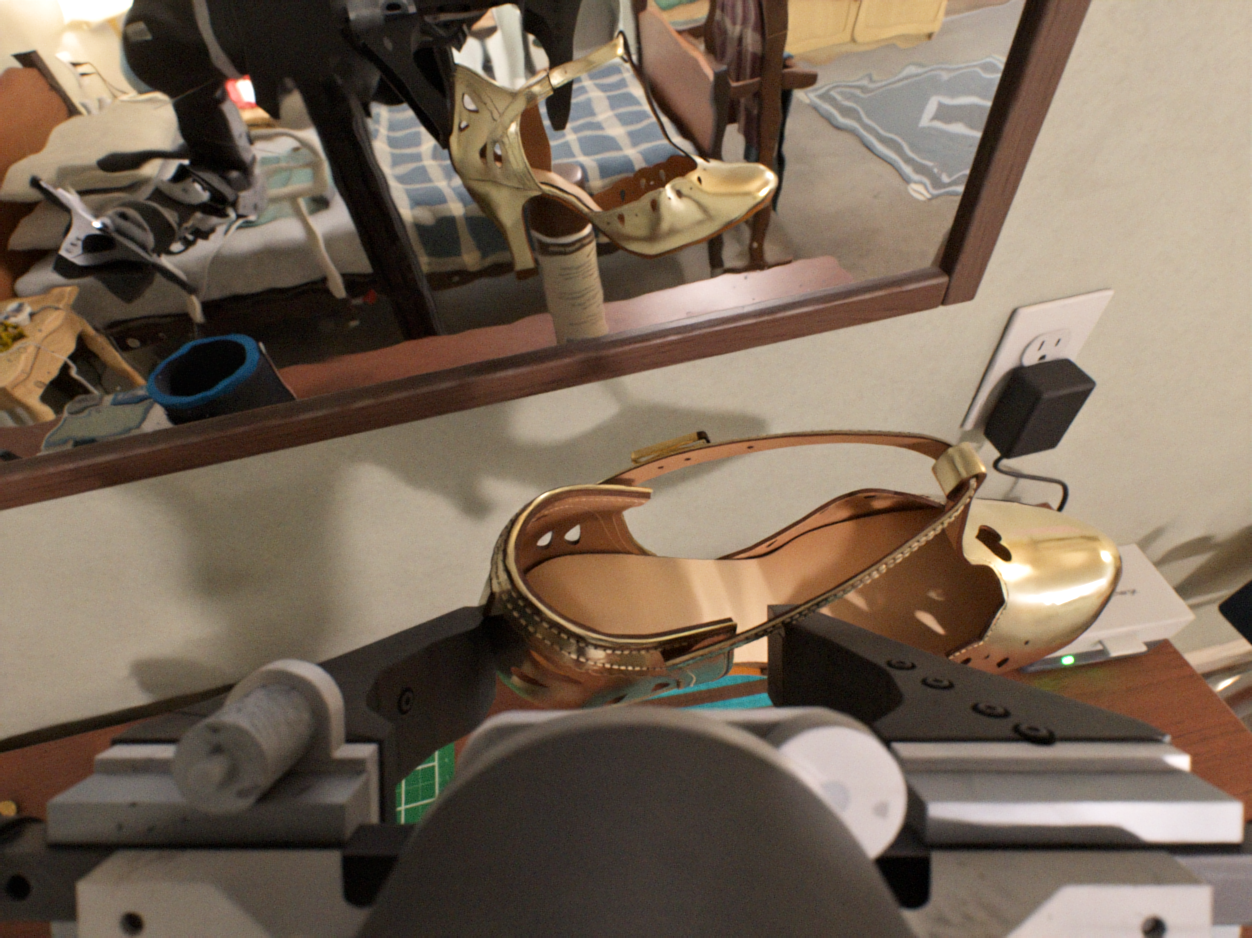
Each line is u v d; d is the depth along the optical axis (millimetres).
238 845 80
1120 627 423
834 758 67
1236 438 601
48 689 497
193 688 541
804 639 144
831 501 240
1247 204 385
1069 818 78
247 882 73
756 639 151
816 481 507
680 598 209
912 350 418
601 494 162
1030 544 226
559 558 203
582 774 54
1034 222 361
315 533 428
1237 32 302
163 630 472
